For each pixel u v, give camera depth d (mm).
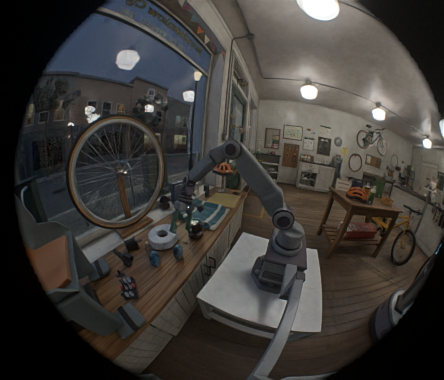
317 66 1356
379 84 766
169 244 526
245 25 816
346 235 984
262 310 305
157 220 750
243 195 1353
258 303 339
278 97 3331
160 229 597
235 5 457
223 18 691
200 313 523
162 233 604
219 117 1354
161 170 816
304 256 363
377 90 953
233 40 1150
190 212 523
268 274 380
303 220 1825
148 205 732
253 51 1415
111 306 140
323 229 1297
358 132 2521
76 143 239
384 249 724
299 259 353
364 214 754
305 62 1377
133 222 607
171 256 487
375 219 1166
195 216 832
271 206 393
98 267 240
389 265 448
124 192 593
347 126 2885
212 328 419
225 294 382
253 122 3759
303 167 3407
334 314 357
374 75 679
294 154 3811
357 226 1014
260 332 314
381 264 548
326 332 239
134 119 519
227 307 322
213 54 1139
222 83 1232
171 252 511
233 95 1654
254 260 584
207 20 564
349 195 908
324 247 1162
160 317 233
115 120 413
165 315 268
